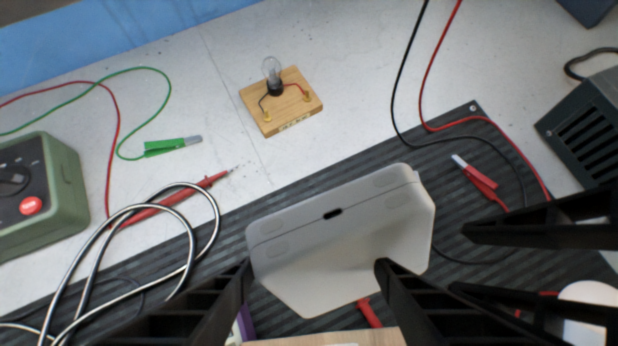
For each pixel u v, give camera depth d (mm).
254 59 500
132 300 373
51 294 378
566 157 405
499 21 515
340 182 419
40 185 369
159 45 516
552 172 419
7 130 465
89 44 484
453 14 285
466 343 81
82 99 482
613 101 334
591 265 373
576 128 378
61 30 452
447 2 533
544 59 485
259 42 513
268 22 528
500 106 457
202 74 493
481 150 430
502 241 123
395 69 486
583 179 394
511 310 358
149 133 457
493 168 420
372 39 509
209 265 385
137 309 369
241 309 329
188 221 398
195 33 523
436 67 485
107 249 398
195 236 399
